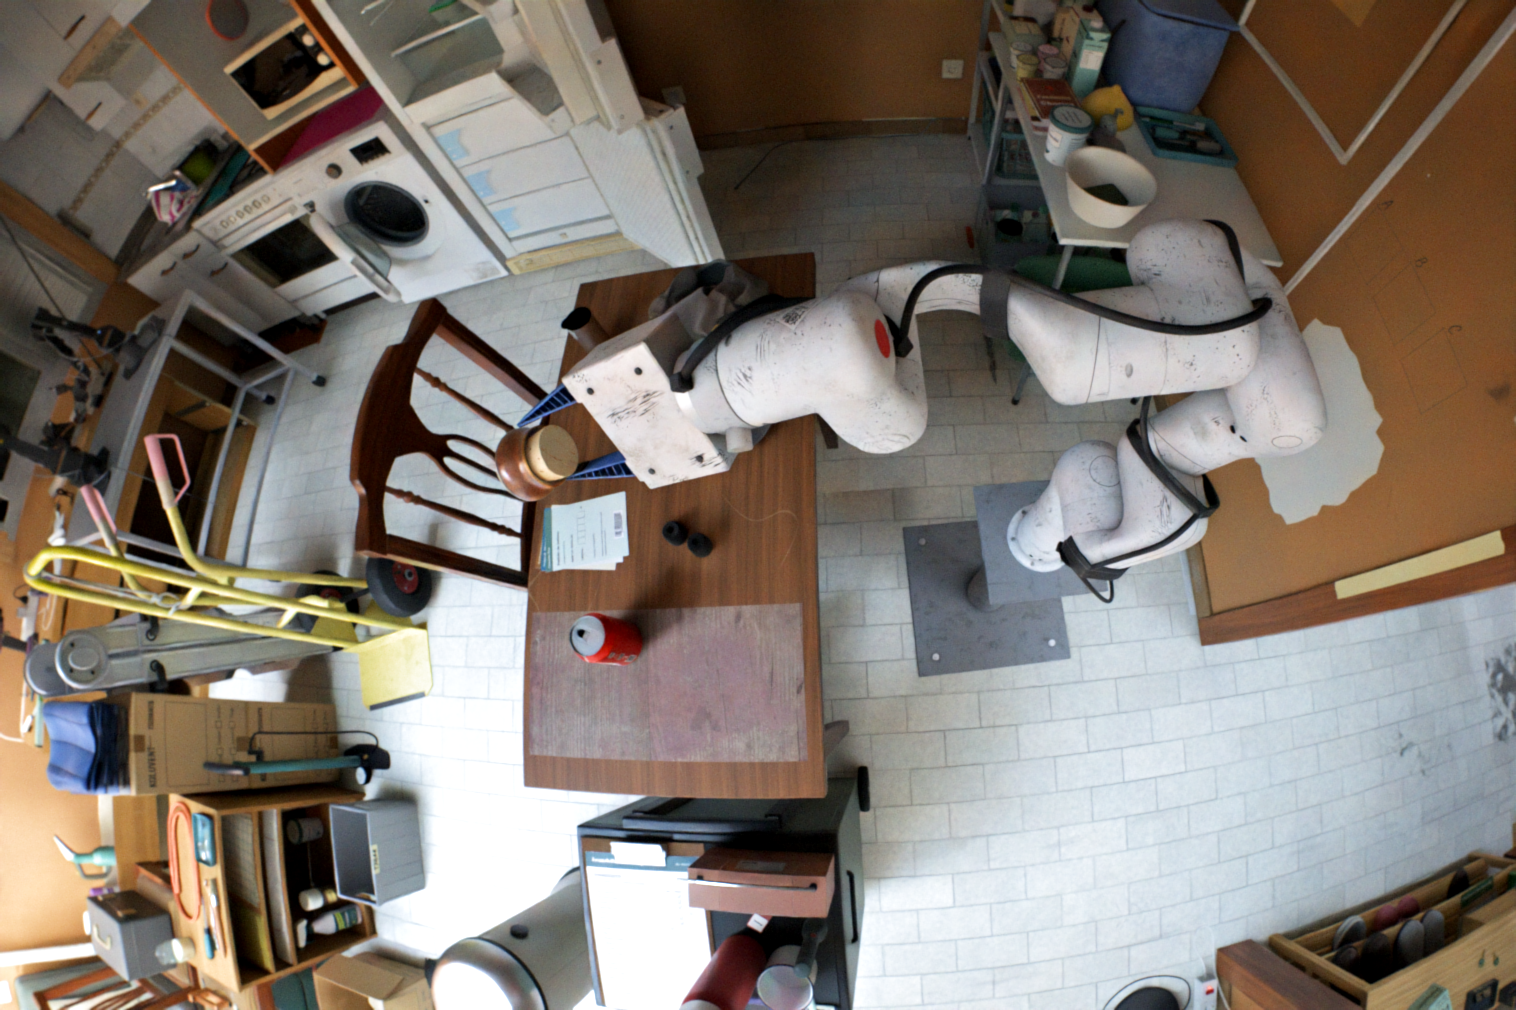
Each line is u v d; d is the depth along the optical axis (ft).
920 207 6.205
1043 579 3.082
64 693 1.862
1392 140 1.983
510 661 4.821
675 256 5.081
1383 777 4.463
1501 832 4.174
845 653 4.871
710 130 6.273
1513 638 4.794
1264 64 2.752
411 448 2.409
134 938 1.982
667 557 2.559
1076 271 5.094
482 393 5.598
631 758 2.318
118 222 2.982
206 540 4.999
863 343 1.037
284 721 3.865
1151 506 1.814
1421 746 4.524
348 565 5.063
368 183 3.990
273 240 4.615
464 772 4.525
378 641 4.653
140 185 3.143
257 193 3.514
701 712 2.376
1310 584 3.366
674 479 1.429
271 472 5.413
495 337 5.805
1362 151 2.224
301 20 2.225
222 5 1.866
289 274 5.016
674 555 2.561
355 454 2.018
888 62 5.509
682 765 2.317
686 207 4.151
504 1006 2.371
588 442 2.717
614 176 4.297
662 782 2.296
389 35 2.884
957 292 1.297
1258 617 3.954
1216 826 4.427
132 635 2.312
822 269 5.939
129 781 2.014
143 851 2.910
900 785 4.581
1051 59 3.390
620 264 6.032
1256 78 2.888
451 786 4.482
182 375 4.727
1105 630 4.912
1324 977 3.232
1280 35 2.485
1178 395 5.056
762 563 2.551
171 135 3.029
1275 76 2.696
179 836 2.452
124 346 2.774
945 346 5.660
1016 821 4.492
